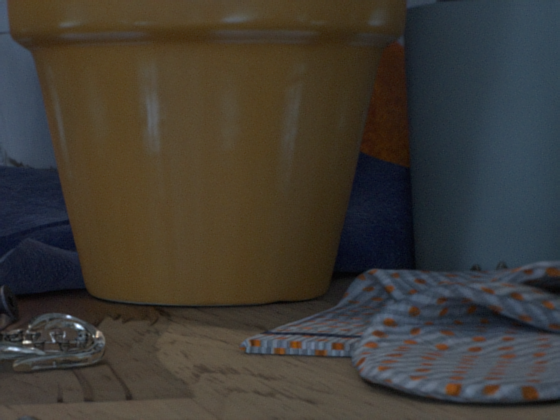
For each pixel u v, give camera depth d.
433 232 0.597
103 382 0.371
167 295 0.535
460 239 0.587
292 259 0.537
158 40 0.502
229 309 0.529
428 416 0.319
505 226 0.579
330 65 0.519
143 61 0.508
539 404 0.331
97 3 0.502
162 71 0.507
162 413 0.327
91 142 0.530
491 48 0.568
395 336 0.390
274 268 0.534
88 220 0.545
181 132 0.513
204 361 0.404
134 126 0.517
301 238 0.537
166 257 0.530
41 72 0.547
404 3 0.541
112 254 0.541
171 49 0.504
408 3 0.946
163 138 0.515
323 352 0.410
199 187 0.519
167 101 0.511
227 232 0.524
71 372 0.388
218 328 0.475
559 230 0.579
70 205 0.555
